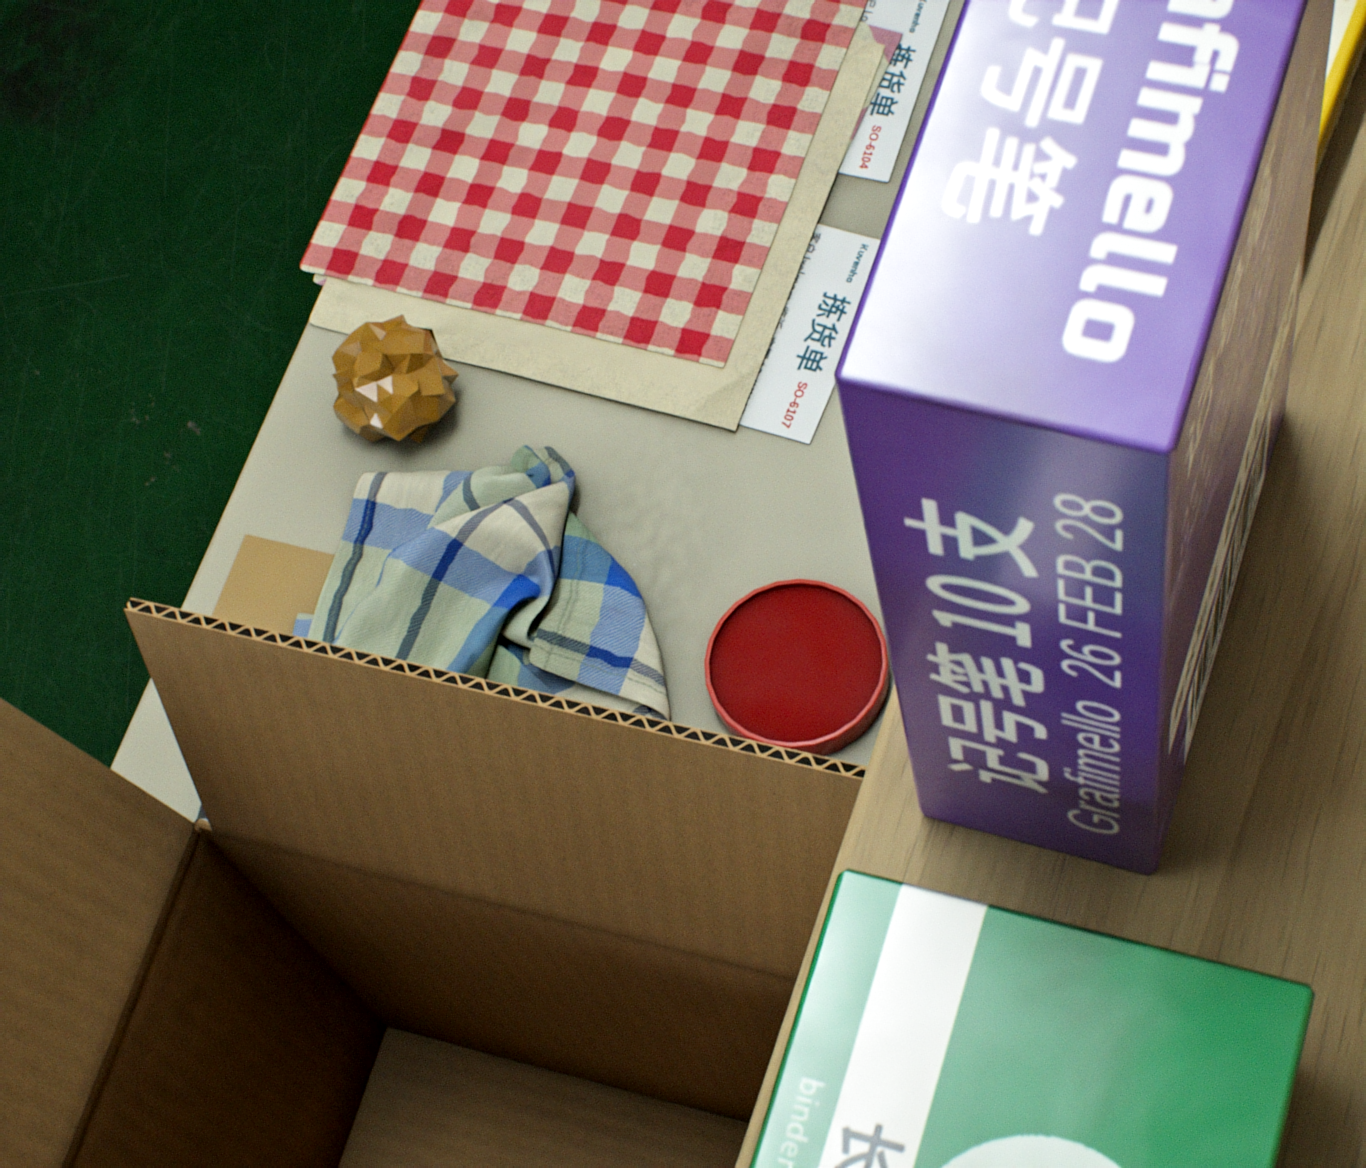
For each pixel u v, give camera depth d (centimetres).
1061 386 29.6
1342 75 46.6
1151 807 39.6
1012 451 30.3
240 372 215.9
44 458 215.2
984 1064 37.1
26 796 76.2
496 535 108.5
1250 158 30.5
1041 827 42.0
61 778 77.3
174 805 109.8
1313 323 46.3
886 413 30.4
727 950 77.7
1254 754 43.2
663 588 110.7
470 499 111.1
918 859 43.3
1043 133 31.0
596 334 115.8
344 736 75.0
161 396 216.1
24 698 206.2
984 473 31.0
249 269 220.1
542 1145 101.0
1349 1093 40.7
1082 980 37.4
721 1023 86.1
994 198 30.8
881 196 117.2
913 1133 36.9
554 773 72.8
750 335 114.8
